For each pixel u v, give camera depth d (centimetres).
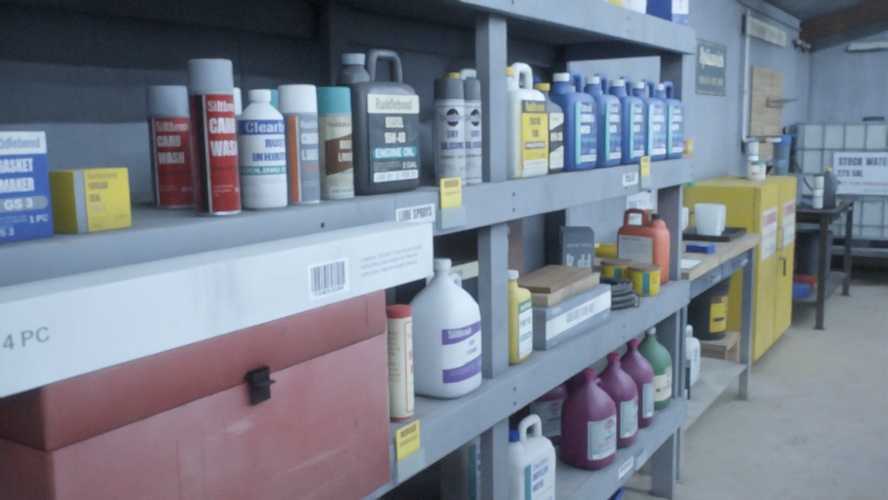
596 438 255.5
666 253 309.6
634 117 262.3
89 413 91.2
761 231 484.5
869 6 746.5
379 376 136.1
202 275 103.6
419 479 253.7
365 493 134.9
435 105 177.5
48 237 102.2
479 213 179.9
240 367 109.8
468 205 175.8
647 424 293.5
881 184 724.6
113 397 93.7
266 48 205.2
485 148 190.5
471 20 253.4
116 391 94.0
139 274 98.2
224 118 122.4
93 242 101.4
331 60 212.0
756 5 631.5
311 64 219.3
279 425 116.8
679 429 343.7
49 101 158.5
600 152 242.6
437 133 177.9
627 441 274.9
